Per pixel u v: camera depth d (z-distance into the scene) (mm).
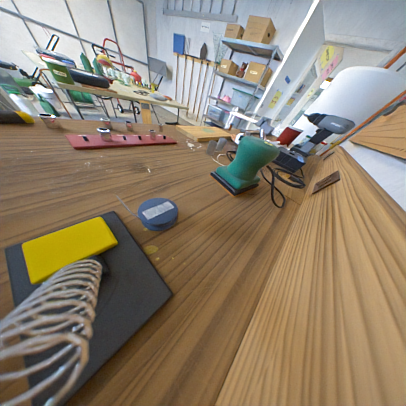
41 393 66
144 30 2915
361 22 1354
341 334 70
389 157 283
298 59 1500
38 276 90
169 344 97
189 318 111
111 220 144
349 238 122
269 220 241
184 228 175
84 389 75
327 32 1520
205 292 128
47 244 105
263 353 90
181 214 192
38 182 164
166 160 296
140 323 94
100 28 2537
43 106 1720
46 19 2147
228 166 271
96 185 187
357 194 177
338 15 1421
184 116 3871
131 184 208
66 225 137
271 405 66
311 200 293
